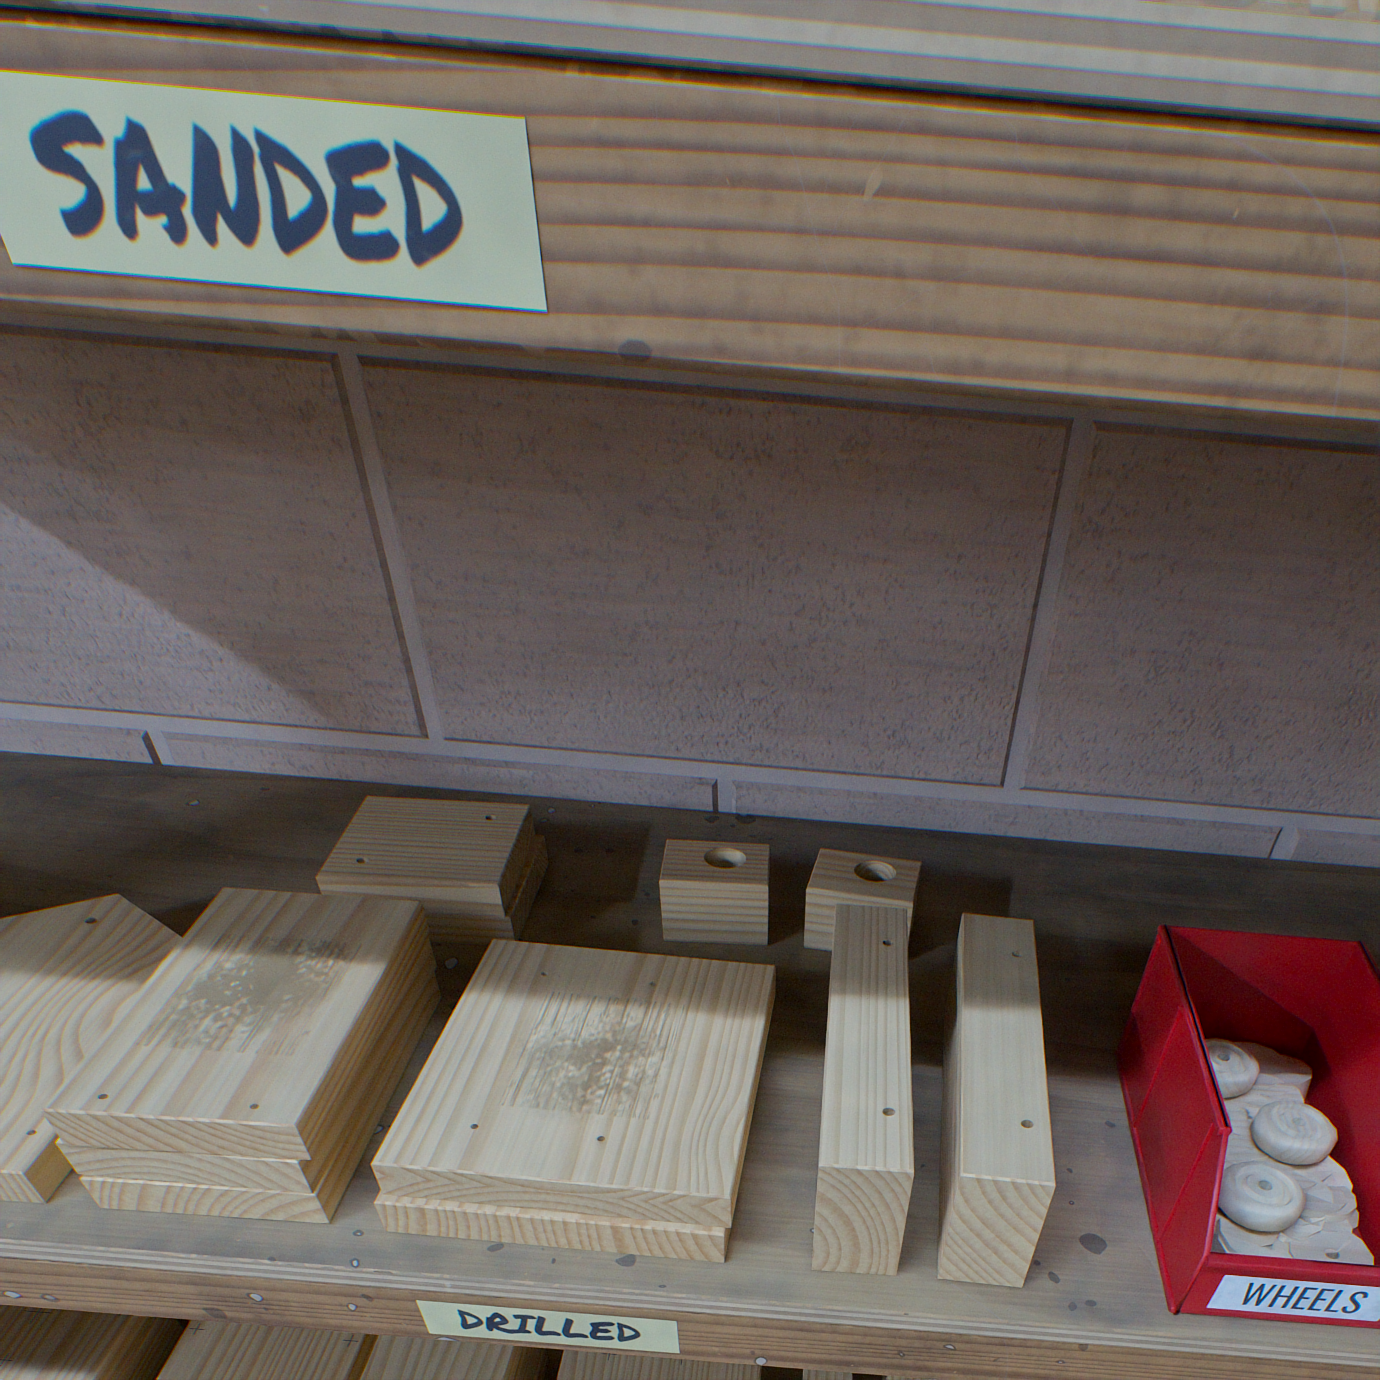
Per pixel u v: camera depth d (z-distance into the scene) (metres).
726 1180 0.416
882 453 0.552
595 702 0.659
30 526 0.601
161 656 0.653
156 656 0.653
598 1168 0.416
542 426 0.551
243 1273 0.430
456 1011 0.479
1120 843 0.712
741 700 0.653
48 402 0.556
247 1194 0.426
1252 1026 0.531
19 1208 0.434
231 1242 0.429
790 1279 0.434
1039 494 0.562
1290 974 0.506
